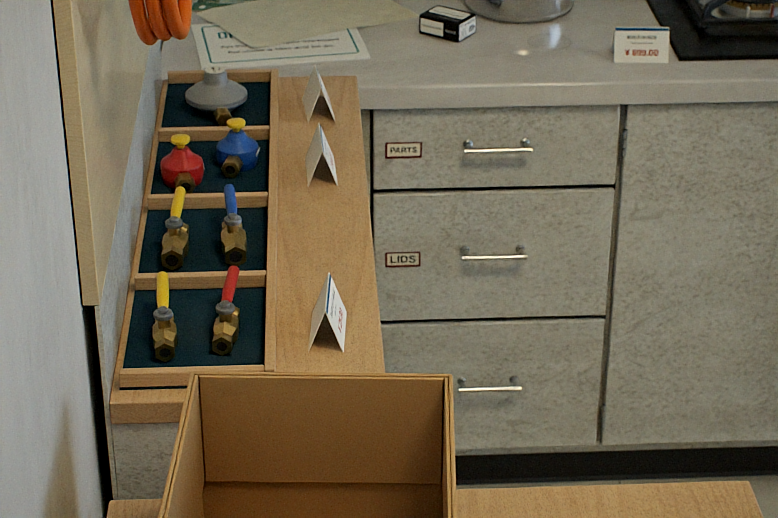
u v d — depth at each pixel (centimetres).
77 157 168.5
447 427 157.5
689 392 301.0
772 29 287.8
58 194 162.8
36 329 147.8
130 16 215.4
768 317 294.3
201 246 213.2
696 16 289.1
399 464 170.1
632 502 180.1
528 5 289.9
